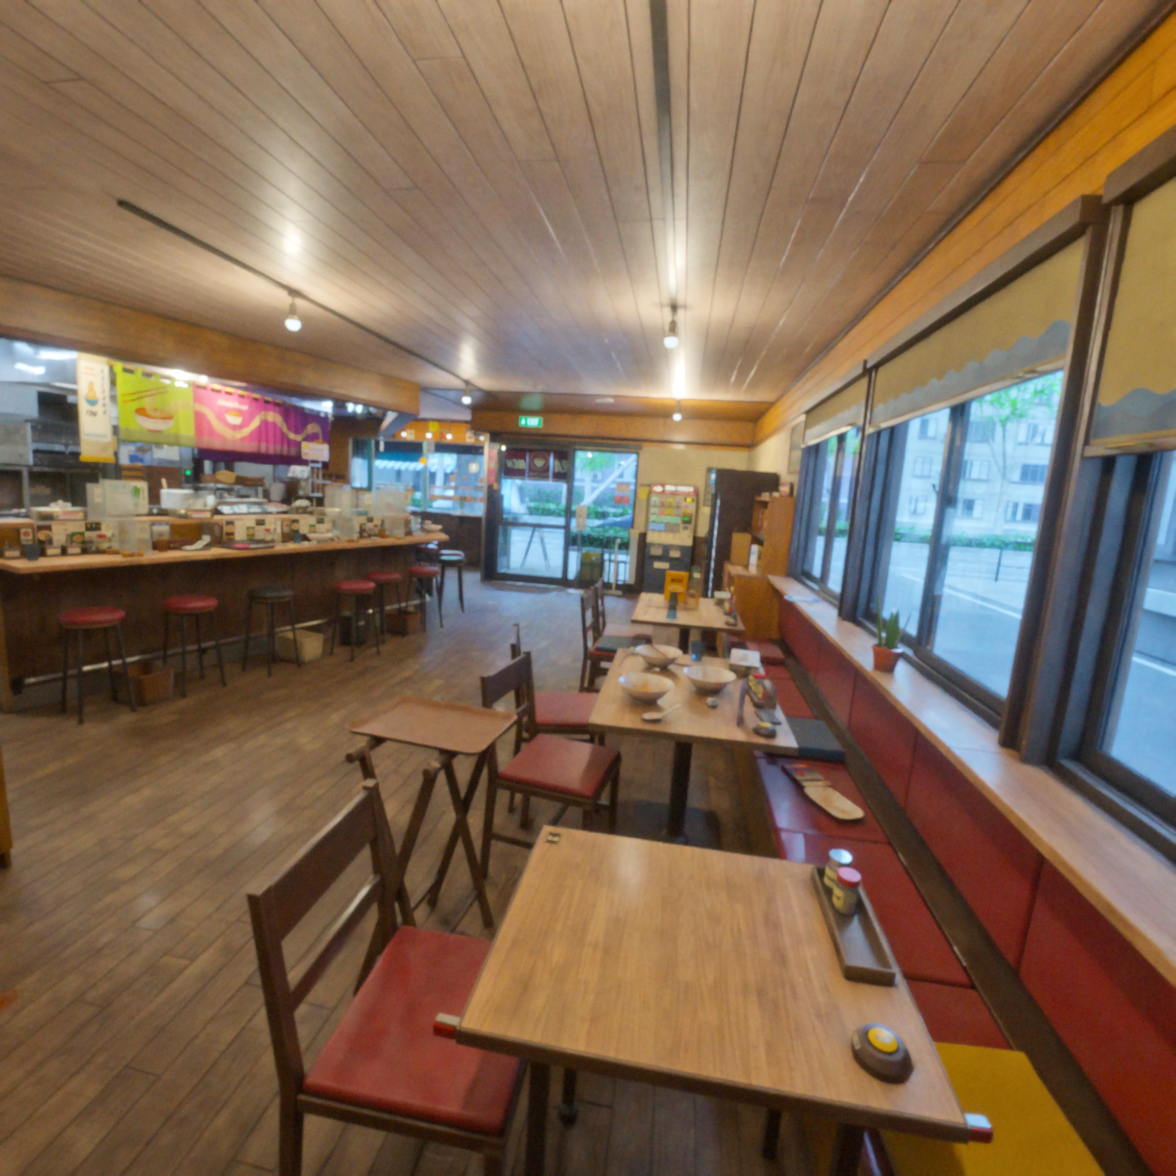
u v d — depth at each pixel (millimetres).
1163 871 950
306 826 2479
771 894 1179
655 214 2161
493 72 1453
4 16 1323
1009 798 1176
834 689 2846
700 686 2342
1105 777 1227
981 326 1740
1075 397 1302
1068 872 963
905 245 2267
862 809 2065
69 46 1420
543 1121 915
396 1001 1168
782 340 3751
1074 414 1304
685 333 3783
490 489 8851
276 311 3798
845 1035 868
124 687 3603
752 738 1953
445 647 5295
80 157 1959
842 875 1121
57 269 3157
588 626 3926
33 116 1726
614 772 2306
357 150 1845
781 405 5681
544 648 5472
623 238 2387
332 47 1393
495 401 7421
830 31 1252
